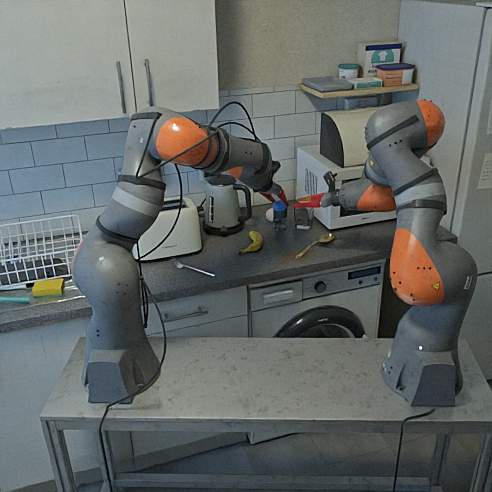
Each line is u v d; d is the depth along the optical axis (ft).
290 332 7.362
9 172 7.246
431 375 5.090
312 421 5.154
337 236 7.642
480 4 6.571
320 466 7.918
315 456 8.079
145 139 4.929
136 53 6.165
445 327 5.131
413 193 4.975
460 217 7.559
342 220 7.731
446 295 4.891
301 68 7.966
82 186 7.636
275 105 8.056
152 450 7.531
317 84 7.892
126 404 5.354
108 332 5.169
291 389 5.501
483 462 5.319
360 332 7.756
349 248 7.320
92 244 5.101
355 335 7.759
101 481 7.754
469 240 7.762
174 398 5.416
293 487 7.165
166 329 6.777
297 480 7.159
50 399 5.434
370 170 5.780
